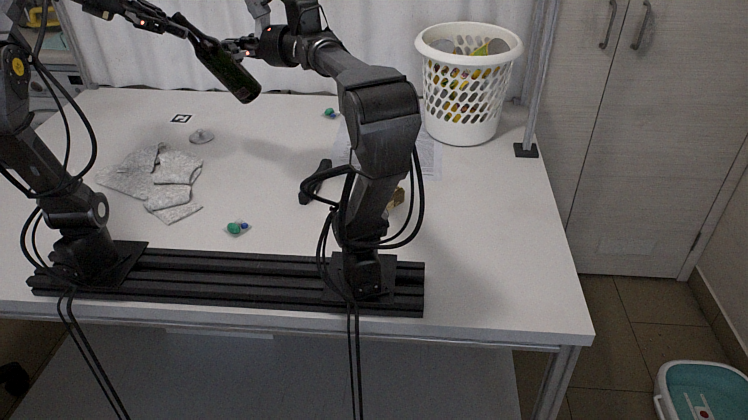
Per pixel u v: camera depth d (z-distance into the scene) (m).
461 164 1.339
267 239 1.106
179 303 0.960
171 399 1.469
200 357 1.580
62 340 1.915
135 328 1.668
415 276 0.965
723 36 1.549
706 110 1.694
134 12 0.939
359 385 0.964
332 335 0.979
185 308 0.954
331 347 1.608
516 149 1.374
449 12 1.481
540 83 1.258
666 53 1.591
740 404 1.665
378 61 1.609
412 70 1.591
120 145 1.413
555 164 1.859
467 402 1.460
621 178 1.874
